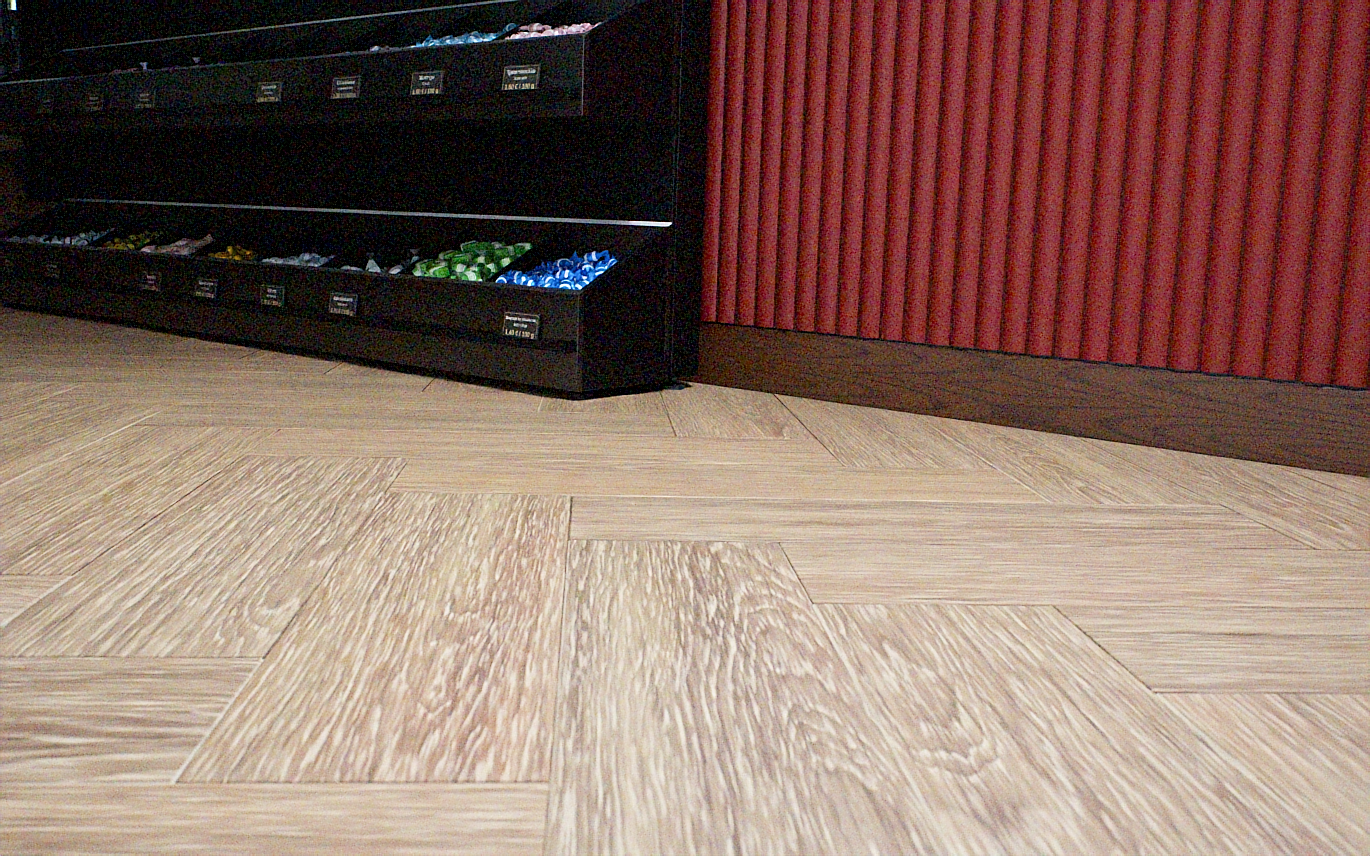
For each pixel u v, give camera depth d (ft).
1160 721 2.359
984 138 5.681
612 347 6.172
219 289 7.920
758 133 6.454
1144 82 5.198
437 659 2.550
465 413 5.589
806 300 6.350
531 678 2.464
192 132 8.601
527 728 2.227
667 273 6.398
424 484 4.141
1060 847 1.866
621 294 6.173
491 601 2.937
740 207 6.581
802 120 6.290
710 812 1.938
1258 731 2.327
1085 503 4.210
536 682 2.444
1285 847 1.890
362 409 5.600
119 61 9.140
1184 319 5.187
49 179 10.266
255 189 8.694
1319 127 4.821
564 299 6.023
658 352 6.421
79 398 5.631
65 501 3.746
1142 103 5.211
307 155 8.279
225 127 7.850
